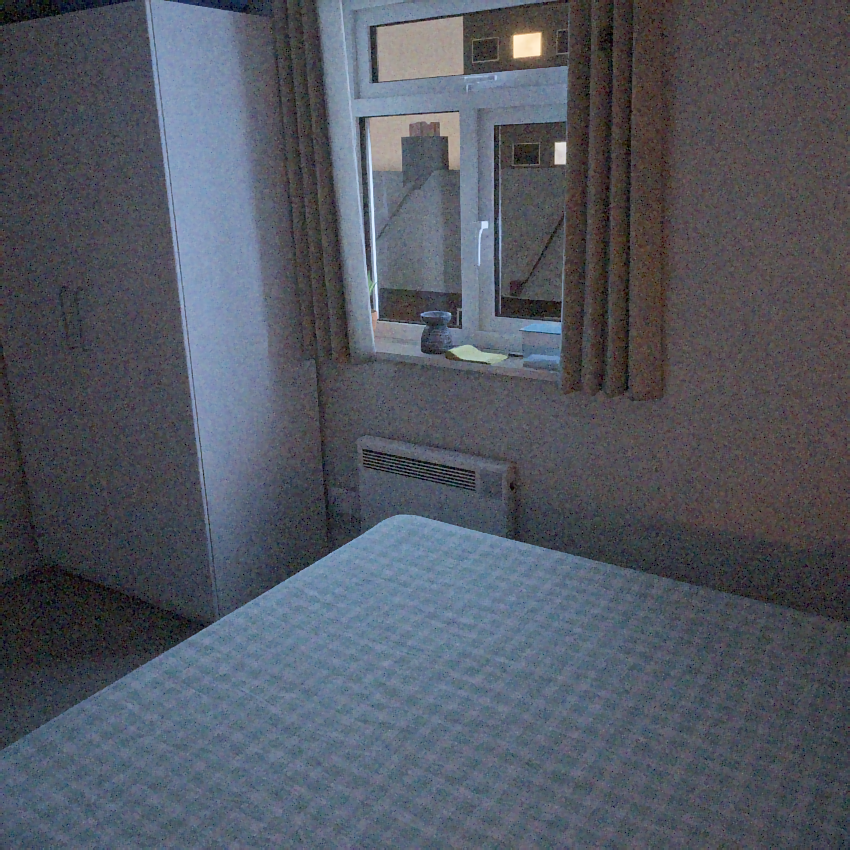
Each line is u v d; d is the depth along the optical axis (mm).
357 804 1338
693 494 2438
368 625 1847
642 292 2274
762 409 2267
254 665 1714
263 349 2839
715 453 2370
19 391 3144
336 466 3202
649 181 2190
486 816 1306
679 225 2262
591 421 2558
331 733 1505
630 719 1518
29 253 2880
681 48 2145
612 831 1271
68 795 1376
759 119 2089
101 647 2846
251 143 2665
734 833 1261
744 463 2332
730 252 2208
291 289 2909
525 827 1283
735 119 2119
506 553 2140
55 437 3090
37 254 2856
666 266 2310
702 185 2203
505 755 1437
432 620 1859
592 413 2549
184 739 1501
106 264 2666
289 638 1804
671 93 2187
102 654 2805
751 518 2362
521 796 1345
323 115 2673
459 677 1654
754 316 2216
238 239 2678
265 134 2709
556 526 2725
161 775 1415
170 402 2669
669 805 1318
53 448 3117
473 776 1391
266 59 2667
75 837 1282
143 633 2922
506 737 1481
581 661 1694
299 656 1740
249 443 2848
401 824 1296
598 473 2591
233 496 2822
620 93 2138
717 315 2268
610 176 2274
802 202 2084
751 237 2170
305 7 2559
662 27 2090
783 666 1658
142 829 1301
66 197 2689
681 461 2432
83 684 2647
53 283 2849
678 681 1621
